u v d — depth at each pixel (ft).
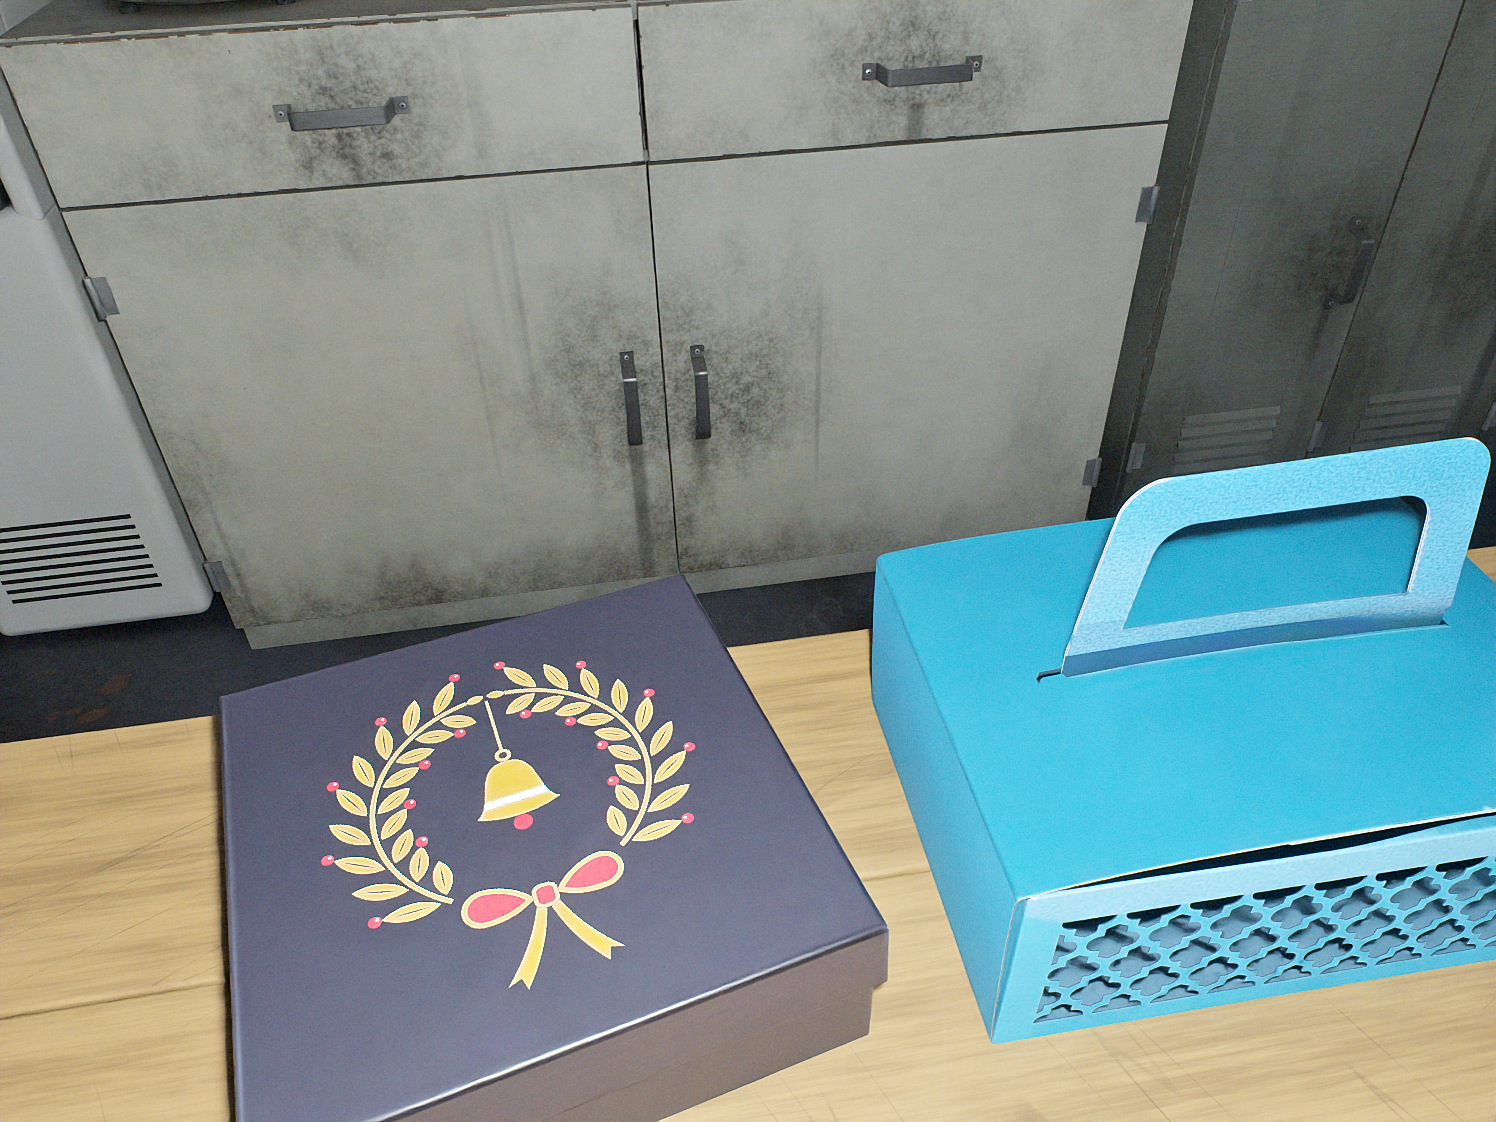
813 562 5.690
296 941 1.169
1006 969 1.226
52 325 4.554
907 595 1.487
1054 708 1.299
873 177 4.407
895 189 4.453
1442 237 5.027
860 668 1.804
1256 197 4.746
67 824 1.590
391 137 4.013
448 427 4.774
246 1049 1.077
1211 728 1.257
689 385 4.845
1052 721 1.284
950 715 1.314
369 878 1.230
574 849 1.254
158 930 1.449
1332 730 1.245
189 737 1.718
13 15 4.275
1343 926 1.257
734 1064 1.228
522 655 1.509
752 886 1.210
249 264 4.206
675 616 1.565
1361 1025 1.310
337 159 4.028
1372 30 4.380
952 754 1.291
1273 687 1.302
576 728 1.400
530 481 5.011
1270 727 1.253
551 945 1.159
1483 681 1.301
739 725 1.398
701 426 4.846
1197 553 1.511
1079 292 4.886
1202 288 4.980
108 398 4.793
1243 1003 1.335
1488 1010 1.321
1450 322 5.331
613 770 1.344
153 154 3.915
